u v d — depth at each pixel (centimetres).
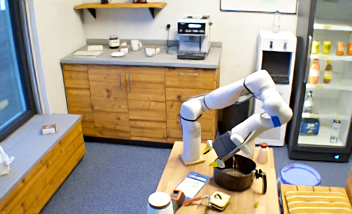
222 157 118.1
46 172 244.9
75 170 299.1
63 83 319.1
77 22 336.4
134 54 315.0
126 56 308.8
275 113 109.0
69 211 248.0
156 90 304.9
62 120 287.8
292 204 183.1
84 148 310.8
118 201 260.7
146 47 317.5
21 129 271.8
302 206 179.8
